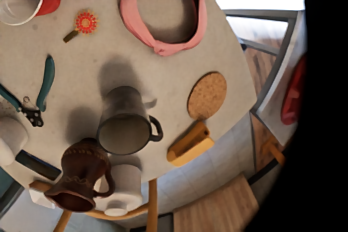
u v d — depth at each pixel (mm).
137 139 171
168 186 727
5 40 335
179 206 608
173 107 188
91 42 248
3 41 338
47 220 925
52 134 333
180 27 164
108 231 943
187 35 159
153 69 201
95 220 1074
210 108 138
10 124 357
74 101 287
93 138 281
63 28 266
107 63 241
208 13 127
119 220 1080
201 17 114
